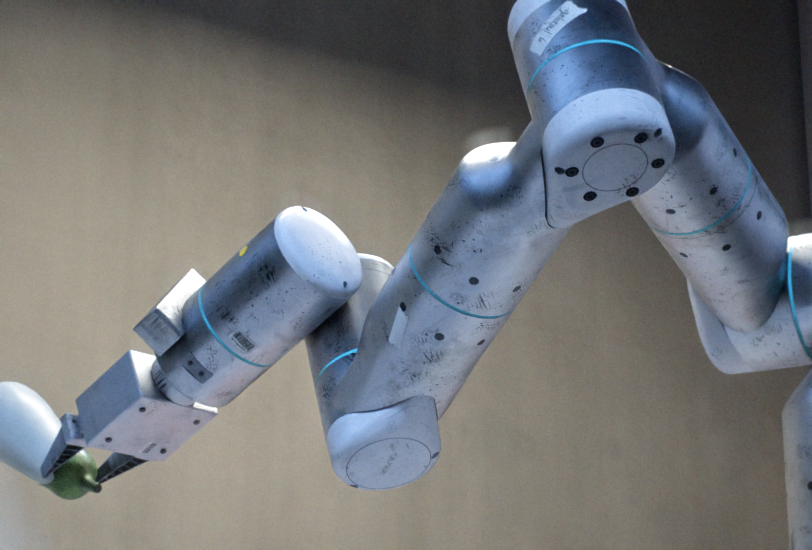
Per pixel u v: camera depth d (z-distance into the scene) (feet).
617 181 4.976
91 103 9.360
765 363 6.008
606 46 4.994
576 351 10.672
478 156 5.205
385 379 5.546
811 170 12.088
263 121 9.896
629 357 10.878
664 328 11.084
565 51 5.004
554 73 4.987
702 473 10.962
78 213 9.168
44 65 9.269
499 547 10.040
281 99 9.994
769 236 5.647
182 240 9.448
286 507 9.391
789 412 5.812
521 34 5.164
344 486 9.607
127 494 8.937
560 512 10.322
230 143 9.749
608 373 10.761
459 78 10.704
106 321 9.104
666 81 5.289
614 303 10.919
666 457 10.841
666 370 11.009
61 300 9.002
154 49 9.640
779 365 6.016
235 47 9.916
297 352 9.654
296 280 5.670
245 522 9.244
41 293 8.954
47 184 9.115
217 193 9.630
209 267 9.495
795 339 5.893
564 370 10.589
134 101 9.498
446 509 9.915
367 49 10.394
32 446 6.368
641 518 10.626
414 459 5.727
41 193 9.086
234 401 9.380
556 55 5.013
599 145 4.867
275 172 9.857
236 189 9.699
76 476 6.310
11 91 9.135
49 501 8.714
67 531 8.725
